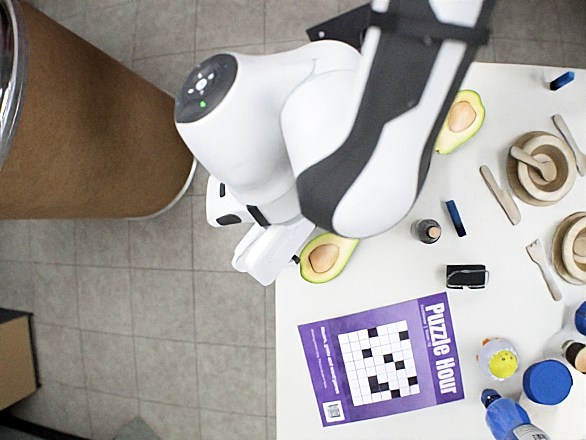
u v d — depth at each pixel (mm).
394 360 624
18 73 574
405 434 629
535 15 1202
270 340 1432
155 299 1514
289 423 667
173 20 1462
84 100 782
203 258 1469
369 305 635
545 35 1200
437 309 609
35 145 675
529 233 581
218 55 284
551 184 556
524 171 547
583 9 1160
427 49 169
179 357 1504
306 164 262
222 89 263
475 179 596
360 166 226
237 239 1441
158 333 1517
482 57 1252
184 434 1517
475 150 594
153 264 1509
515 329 590
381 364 629
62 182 817
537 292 581
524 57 1221
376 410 632
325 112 260
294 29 1374
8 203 721
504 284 592
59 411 1643
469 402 607
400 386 624
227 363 1467
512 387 592
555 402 471
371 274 633
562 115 562
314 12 1358
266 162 319
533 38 1210
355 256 637
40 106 653
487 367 545
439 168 606
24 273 1645
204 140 283
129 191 1120
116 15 1512
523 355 588
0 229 1668
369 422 641
